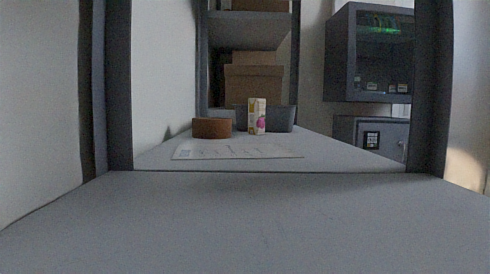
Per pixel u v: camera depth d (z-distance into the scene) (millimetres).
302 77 1899
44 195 213
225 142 555
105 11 285
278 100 1153
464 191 240
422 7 295
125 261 128
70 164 254
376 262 131
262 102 700
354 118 1539
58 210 184
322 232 166
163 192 236
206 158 379
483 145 2005
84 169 280
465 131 1985
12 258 117
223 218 185
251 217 188
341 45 1566
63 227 159
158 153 420
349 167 347
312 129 1947
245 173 308
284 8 1105
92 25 260
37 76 202
